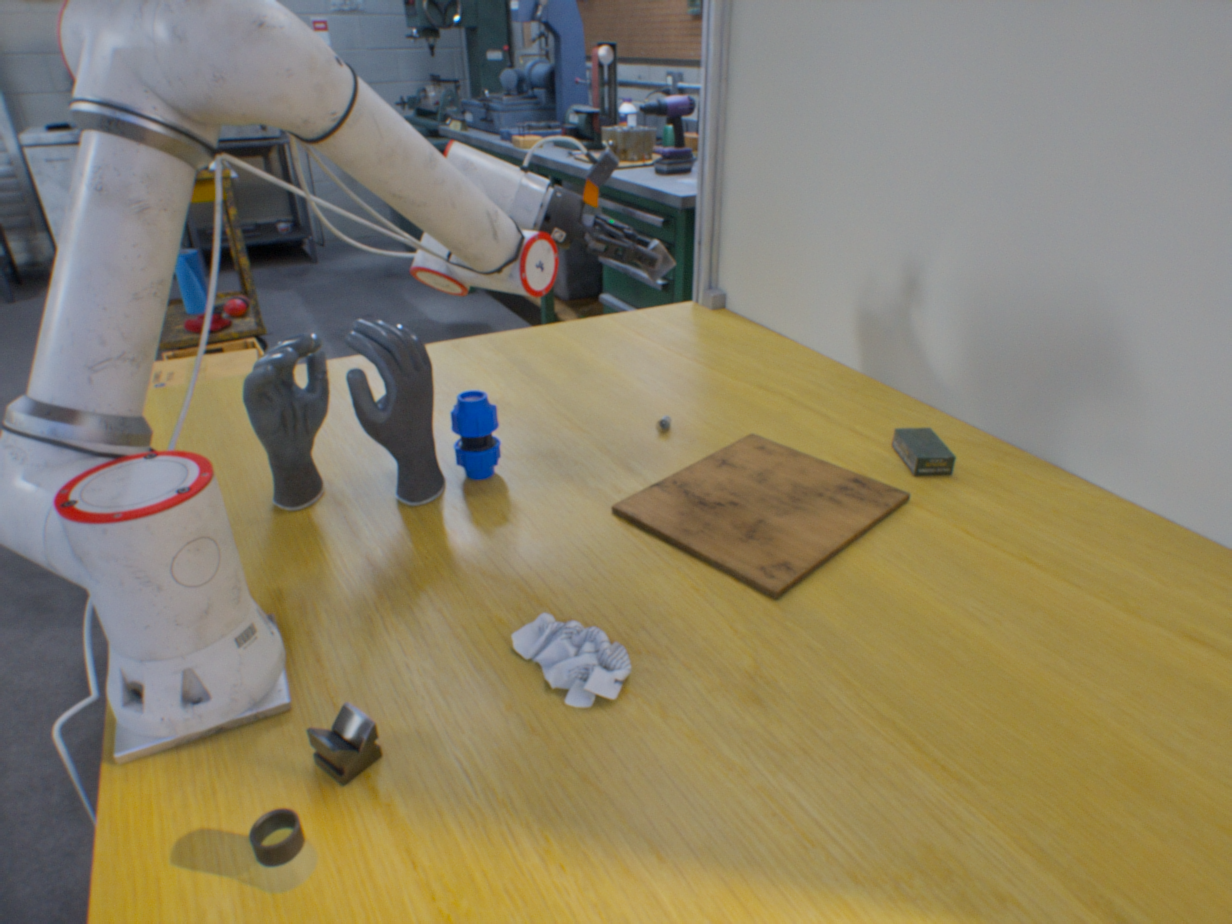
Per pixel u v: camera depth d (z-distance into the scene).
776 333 1.652
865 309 1.411
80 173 0.694
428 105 4.784
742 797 0.648
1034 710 0.728
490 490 1.089
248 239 5.010
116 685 0.690
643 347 1.584
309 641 0.819
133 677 0.684
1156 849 0.604
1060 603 0.864
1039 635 0.819
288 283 4.768
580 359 1.527
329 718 0.726
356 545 0.973
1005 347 1.170
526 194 1.050
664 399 1.357
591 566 0.931
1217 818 0.627
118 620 0.654
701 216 1.753
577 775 0.668
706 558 0.931
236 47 0.638
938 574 0.912
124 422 0.727
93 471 0.674
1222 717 0.719
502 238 0.933
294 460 1.026
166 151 0.706
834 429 1.249
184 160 0.723
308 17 5.120
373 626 0.839
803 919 0.558
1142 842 0.609
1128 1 0.920
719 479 1.086
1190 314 0.934
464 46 5.576
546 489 1.090
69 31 0.697
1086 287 1.040
